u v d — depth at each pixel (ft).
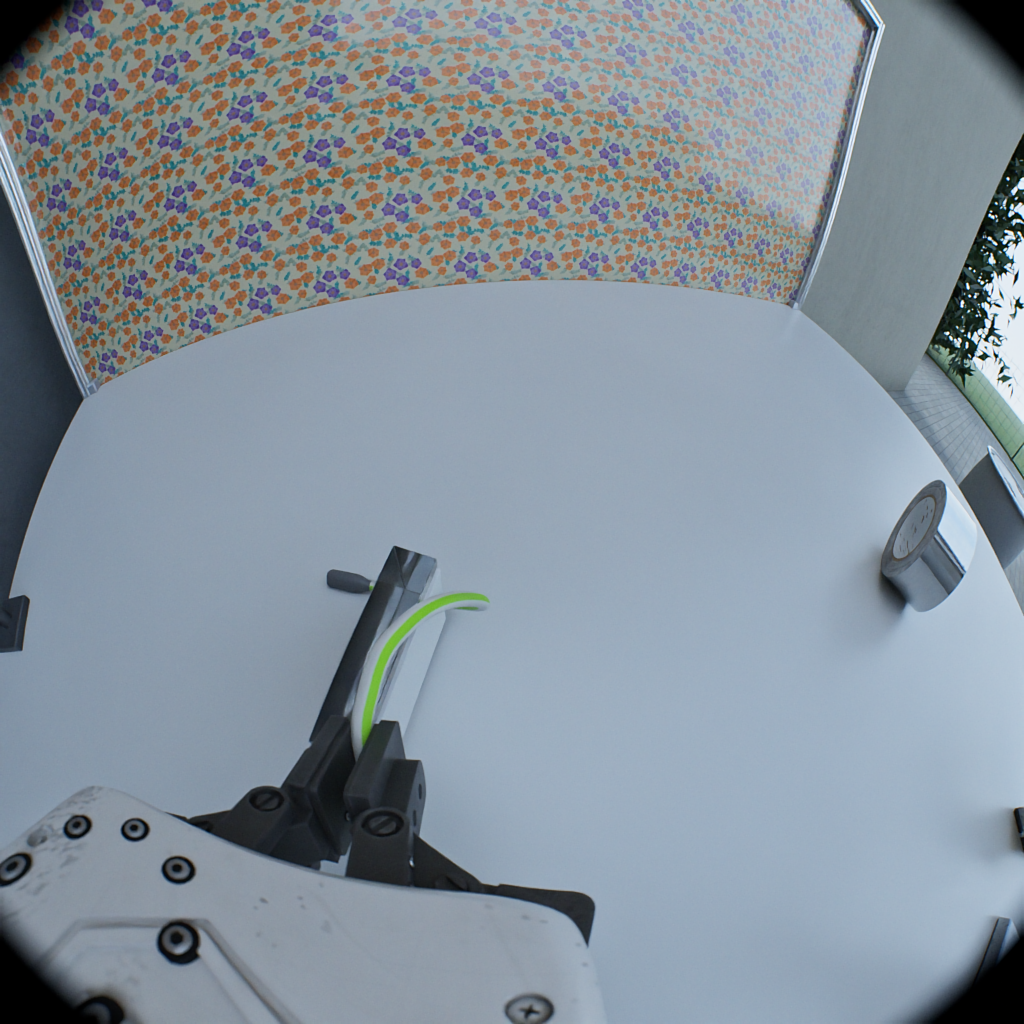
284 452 1.059
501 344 1.472
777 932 0.327
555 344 1.509
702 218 1.806
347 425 1.142
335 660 0.737
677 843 0.541
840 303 4.608
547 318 1.644
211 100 0.595
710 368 1.560
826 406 1.568
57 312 0.785
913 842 0.360
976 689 0.628
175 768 0.497
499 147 1.295
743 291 2.332
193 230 1.040
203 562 0.818
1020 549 1.762
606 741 0.686
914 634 0.821
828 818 0.511
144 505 0.887
